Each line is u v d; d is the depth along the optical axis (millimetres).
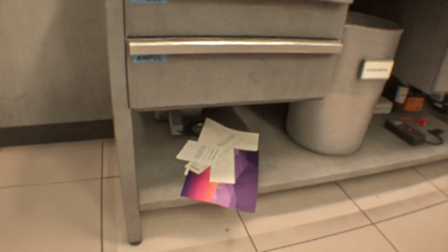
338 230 1010
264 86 753
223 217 1030
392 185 1242
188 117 1246
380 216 1077
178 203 860
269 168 1005
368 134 1258
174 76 672
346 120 1016
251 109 1373
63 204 1009
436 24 914
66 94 1230
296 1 667
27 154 1227
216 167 985
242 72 716
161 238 931
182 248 905
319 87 804
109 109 1320
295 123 1129
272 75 744
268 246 936
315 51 715
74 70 1193
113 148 1324
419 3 965
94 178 1144
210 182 920
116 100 659
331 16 710
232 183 922
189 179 924
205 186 902
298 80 773
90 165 1208
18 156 1208
